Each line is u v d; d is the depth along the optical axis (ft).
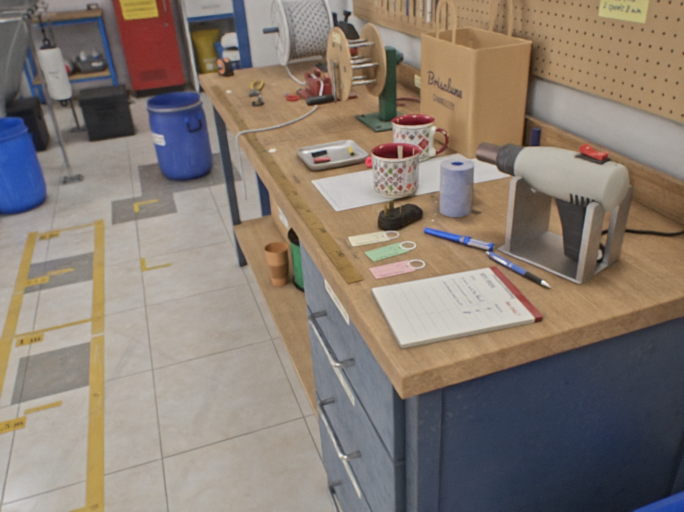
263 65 8.326
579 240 3.106
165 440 6.192
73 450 6.145
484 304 2.893
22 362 7.478
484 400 2.911
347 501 4.515
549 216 3.483
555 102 4.535
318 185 4.375
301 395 6.660
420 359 2.604
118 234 10.505
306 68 7.902
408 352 2.651
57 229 10.833
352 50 6.374
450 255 3.378
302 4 7.239
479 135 4.586
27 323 8.233
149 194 12.024
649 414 3.453
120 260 9.666
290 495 5.506
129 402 6.725
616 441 3.466
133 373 7.164
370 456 3.511
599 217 2.905
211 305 8.355
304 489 5.555
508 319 2.776
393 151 4.203
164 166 12.397
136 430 6.340
